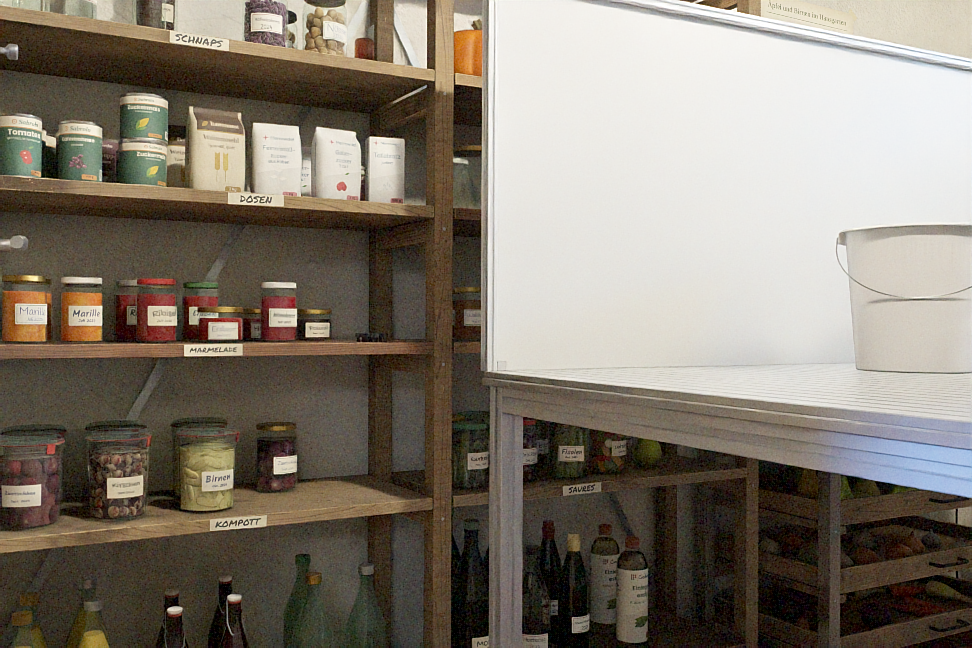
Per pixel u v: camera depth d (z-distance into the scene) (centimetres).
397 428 231.6
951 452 87.3
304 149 211.4
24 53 176.4
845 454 99.4
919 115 221.0
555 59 175.8
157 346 168.6
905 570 248.2
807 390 123.8
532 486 209.5
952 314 166.8
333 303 223.5
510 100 171.5
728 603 270.0
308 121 220.4
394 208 190.9
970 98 229.3
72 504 186.8
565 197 176.8
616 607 232.6
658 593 267.6
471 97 209.2
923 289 167.2
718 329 193.7
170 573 205.5
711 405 115.1
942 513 333.7
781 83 201.4
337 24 189.6
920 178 221.2
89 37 166.2
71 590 195.8
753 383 138.3
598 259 180.2
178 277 206.1
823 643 235.3
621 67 182.6
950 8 335.3
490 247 167.4
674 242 188.5
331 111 223.1
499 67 170.4
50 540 160.2
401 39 230.4
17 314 161.1
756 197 198.3
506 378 161.7
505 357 171.1
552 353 175.6
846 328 210.3
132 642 201.7
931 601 285.3
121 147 170.7
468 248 241.1
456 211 197.8
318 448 221.7
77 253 196.2
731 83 195.1
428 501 194.8
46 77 193.3
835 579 234.7
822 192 206.9
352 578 225.9
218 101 210.3
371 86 199.9
